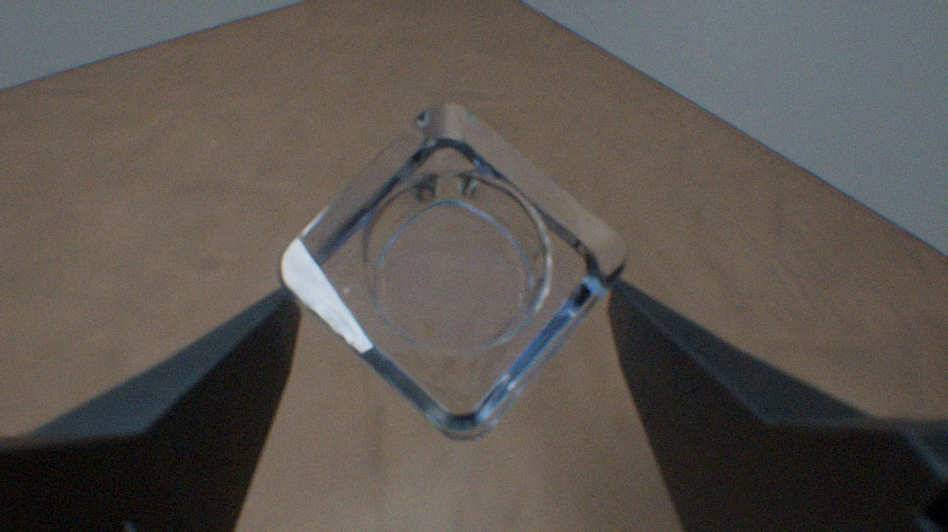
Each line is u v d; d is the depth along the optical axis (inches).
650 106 21.13
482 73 23.11
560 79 22.61
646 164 18.81
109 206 18.24
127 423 2.90
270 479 12.03
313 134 20.57
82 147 20.55
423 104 21.67
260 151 19.98
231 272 16.10
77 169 19.65
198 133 20.87
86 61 24.79
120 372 13.95
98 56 24.93
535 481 11.84
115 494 2.66
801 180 18.04
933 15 13.40
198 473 3.38
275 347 4.37
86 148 20.50
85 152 20.33
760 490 3.00
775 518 2.89
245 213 17.78
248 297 15.46
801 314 14.49
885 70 14.91
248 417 3.99
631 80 22.41
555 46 24.47
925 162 15.06
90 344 14.55
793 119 17.93
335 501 11.68
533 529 11.19
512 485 11.79
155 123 21.44
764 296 14.93
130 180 19.12
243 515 11.54
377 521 11.39
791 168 18.46
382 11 27.41
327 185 18.58
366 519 11.42
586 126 20.37
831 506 2.49
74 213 18.07
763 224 16.74
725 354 3.58
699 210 17.23
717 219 16.94
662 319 4.09
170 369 3.43
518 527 11.23
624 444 12.31
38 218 17.97
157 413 2.99
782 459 2.80
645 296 4.51
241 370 3.84
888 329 14.09
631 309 4.42
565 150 19.45
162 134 20.92
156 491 2.98
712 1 18.53
